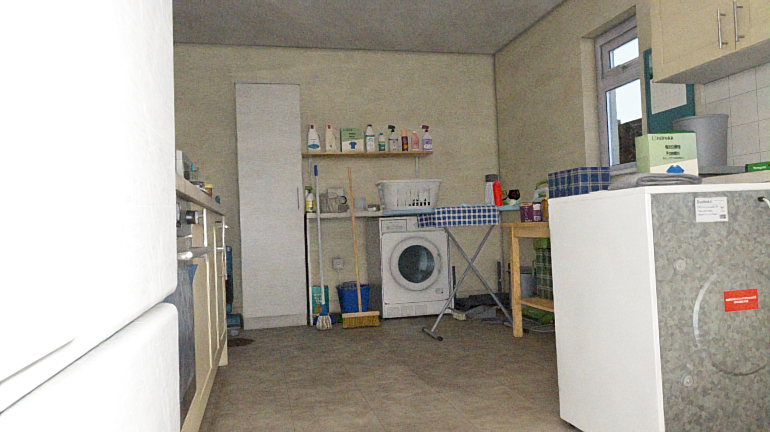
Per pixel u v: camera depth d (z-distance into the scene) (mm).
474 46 5106
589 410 1837
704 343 1549
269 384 2694
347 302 4589
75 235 263
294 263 4291
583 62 3951
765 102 2525
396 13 4244
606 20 3649
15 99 201
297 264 4296
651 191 1530
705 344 1549
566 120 4158
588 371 1833
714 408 1555
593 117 3955
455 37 4840
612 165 3860
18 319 154
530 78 4677
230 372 2958
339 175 4982
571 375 1936
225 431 2075
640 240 1558
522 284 4412
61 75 249
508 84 5084
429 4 4097
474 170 5285
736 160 2688
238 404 2397
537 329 3801
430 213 3784
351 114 5025
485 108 5332
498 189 3736
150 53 463
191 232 1671
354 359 3140
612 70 3823
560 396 2014
